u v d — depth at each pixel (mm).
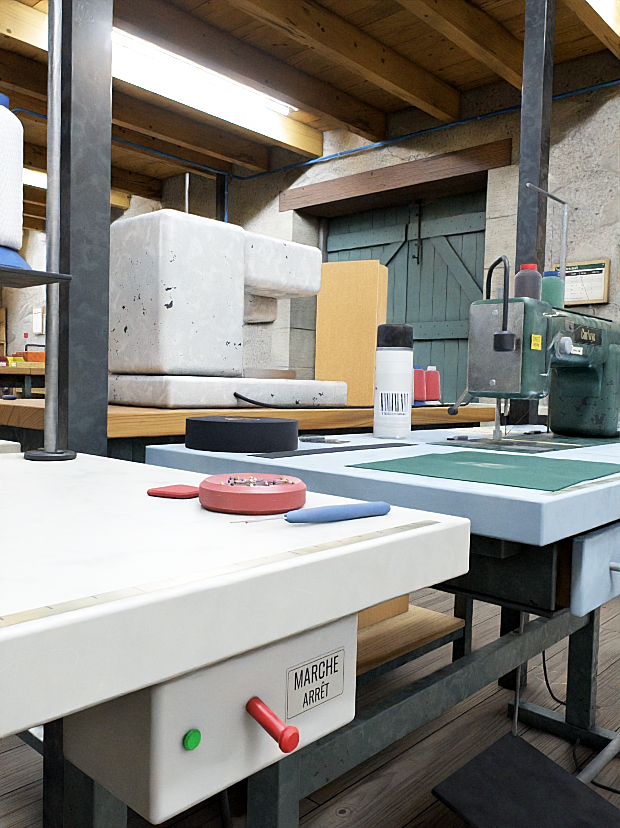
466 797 1226
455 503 647
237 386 1353
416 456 918
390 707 1076
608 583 726
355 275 1646
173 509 504
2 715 254
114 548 384
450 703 1206
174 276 1256
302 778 929
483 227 5081
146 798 326
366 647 1746
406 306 5589
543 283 1692
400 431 1214
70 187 911
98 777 354
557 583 701
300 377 6022
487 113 4561
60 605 285
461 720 1795
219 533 429
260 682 368
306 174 5737
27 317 9072
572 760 1616
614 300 4108
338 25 3824
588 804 1289
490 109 4621
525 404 1942
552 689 1996
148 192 6960
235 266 1360
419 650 1818
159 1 3700
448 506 652
